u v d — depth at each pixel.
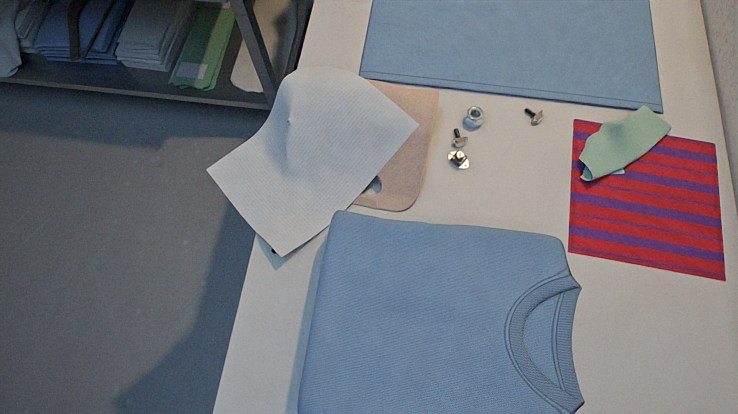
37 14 1.575
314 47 0.840
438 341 0.587
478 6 0.863
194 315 1.454
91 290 1.491
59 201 1.613
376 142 0.699
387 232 0.638
